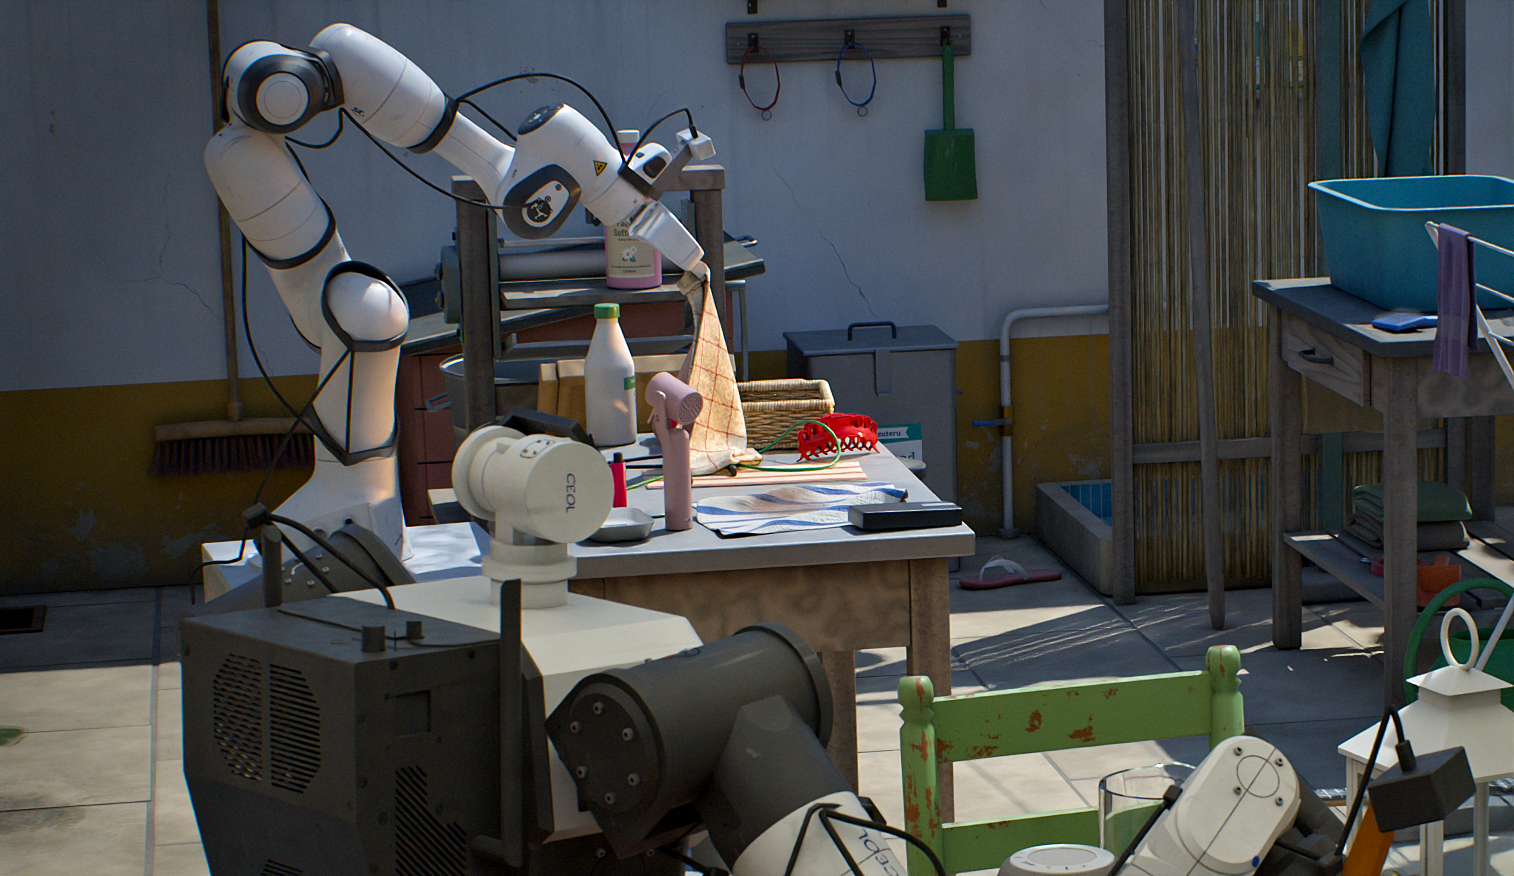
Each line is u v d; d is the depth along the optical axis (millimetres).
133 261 8789
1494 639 7050
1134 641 8197
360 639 2503
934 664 5102
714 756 2424
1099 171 9208
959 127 9118
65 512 8872
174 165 8765
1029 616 8453
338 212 8862
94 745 7484
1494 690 3356
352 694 2435
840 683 5900
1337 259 7808
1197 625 8336
